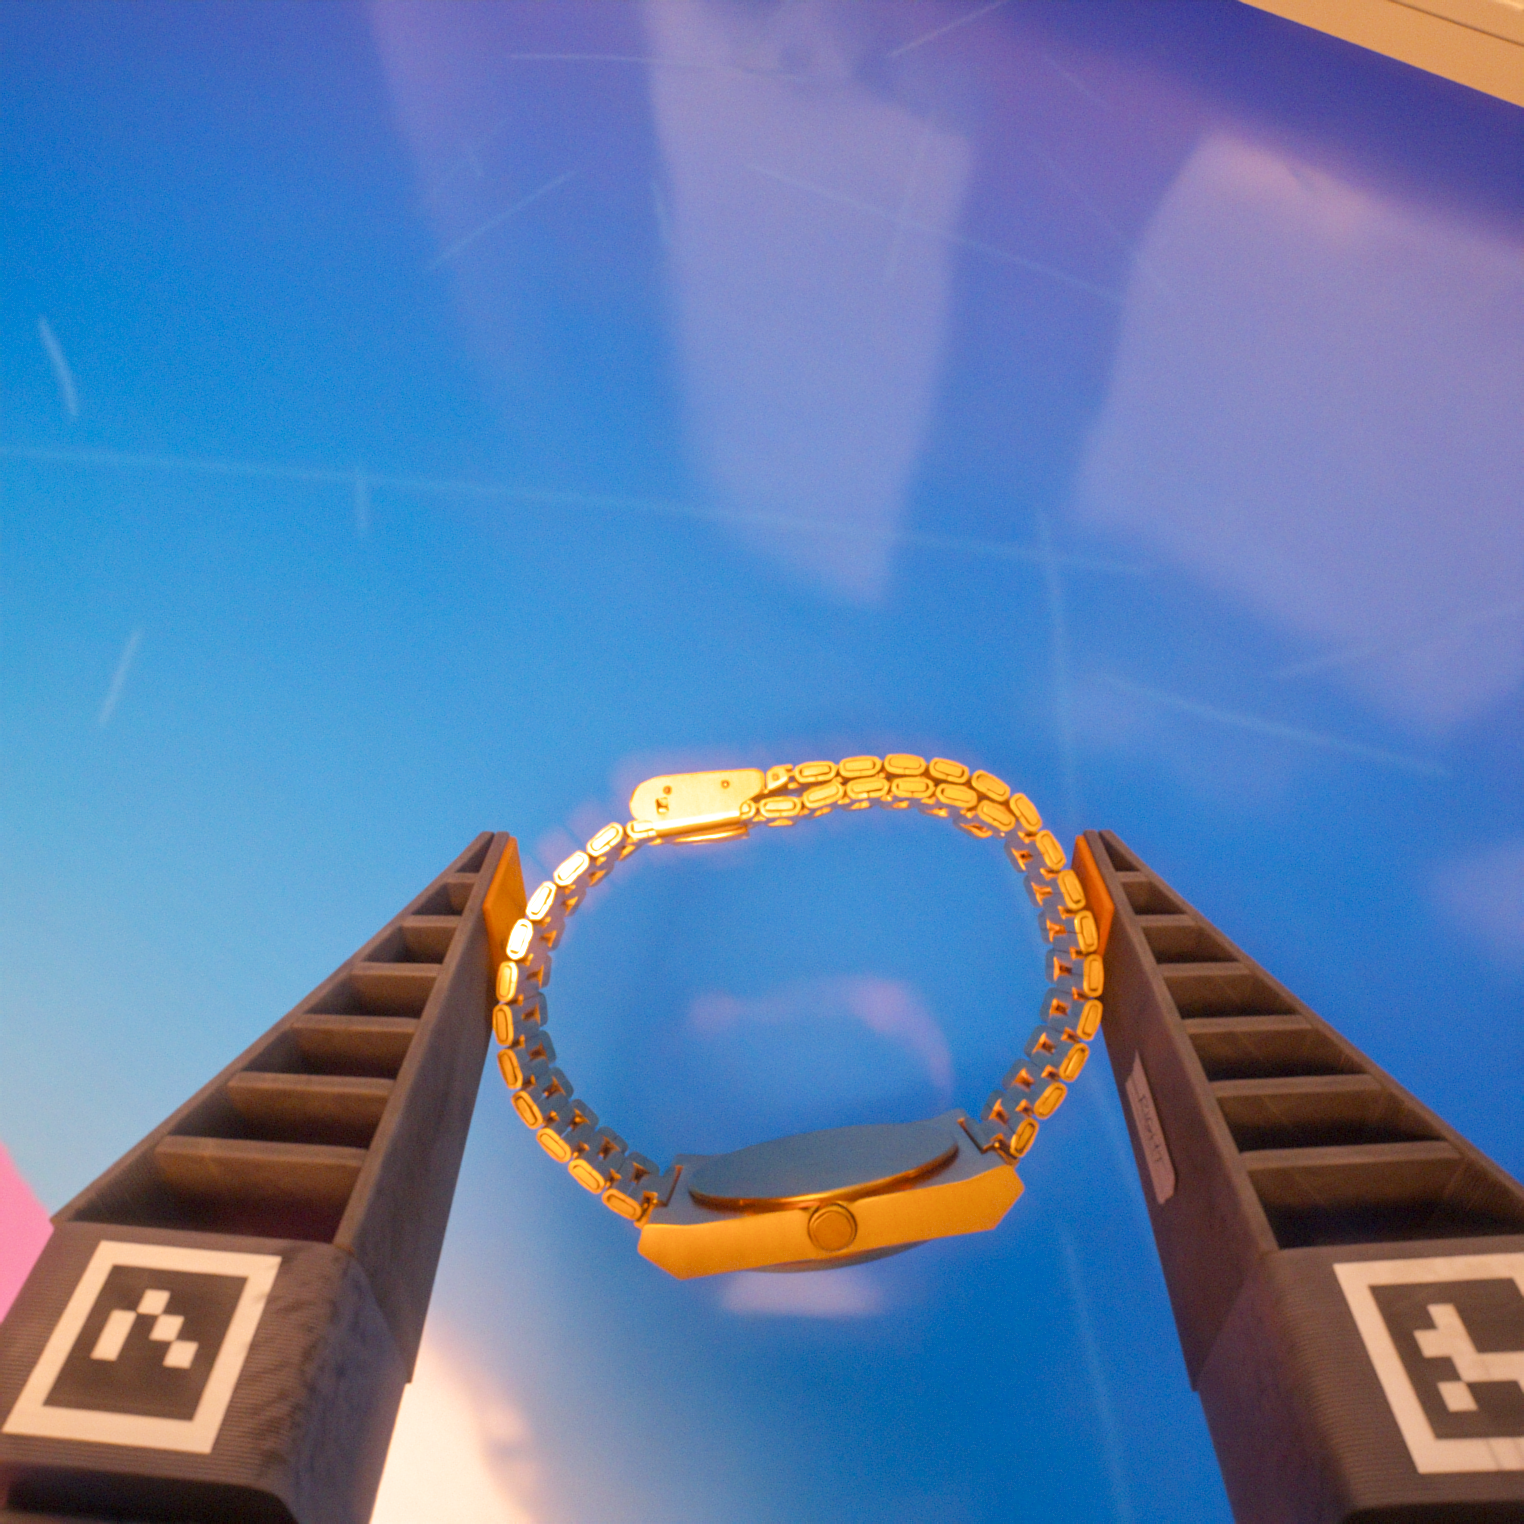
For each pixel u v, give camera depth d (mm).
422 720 235
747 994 210
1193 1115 109
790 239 289
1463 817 218
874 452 259
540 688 237
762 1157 155
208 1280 91
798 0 335
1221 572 243
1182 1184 111
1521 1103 195
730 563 248
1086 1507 172
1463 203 291
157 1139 106
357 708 237
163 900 221
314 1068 126
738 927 215
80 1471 78
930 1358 183
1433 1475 74
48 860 226
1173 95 311
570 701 236
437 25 338
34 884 224
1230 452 256
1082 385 266
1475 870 213
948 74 317
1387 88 312
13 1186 199
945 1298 187
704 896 218
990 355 270
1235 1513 93
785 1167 147
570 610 245
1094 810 222
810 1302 188
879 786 144
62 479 267
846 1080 203
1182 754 226
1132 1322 184
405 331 281
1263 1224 94
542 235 293
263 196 307
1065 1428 177
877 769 144
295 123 321
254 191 308
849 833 222
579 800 227
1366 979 206
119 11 354
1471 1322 84
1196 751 226
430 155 310
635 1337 186
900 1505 174
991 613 241
